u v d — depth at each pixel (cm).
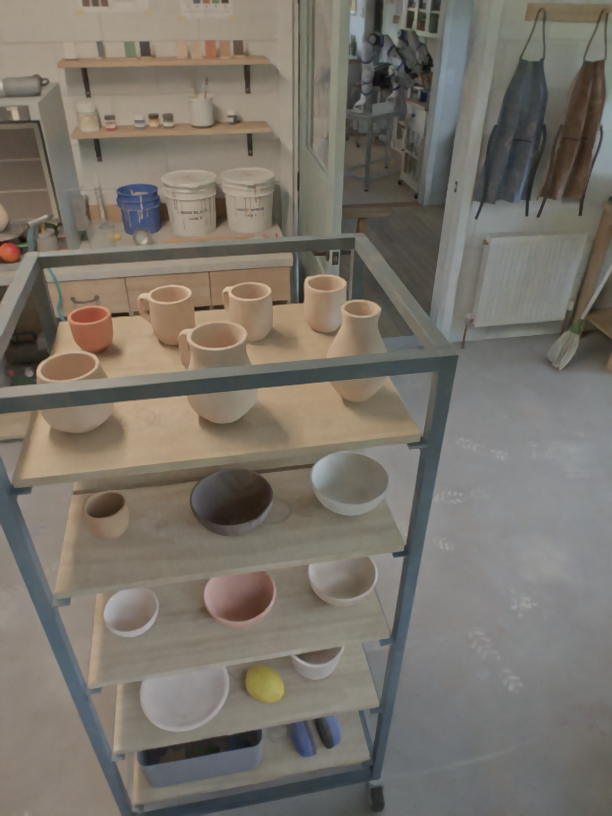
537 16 271.5
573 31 283.5
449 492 265.1
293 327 119.9
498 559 234.6
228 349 85.3
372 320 90.2
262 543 106.7
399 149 784.8
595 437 297.8
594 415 312.9
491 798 165.5
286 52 265.0
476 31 279.4
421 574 228.4
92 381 77.2
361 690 140.6
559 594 221.3
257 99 275.3
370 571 129.8
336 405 98.2
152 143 277.6
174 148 280.6
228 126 269.7
